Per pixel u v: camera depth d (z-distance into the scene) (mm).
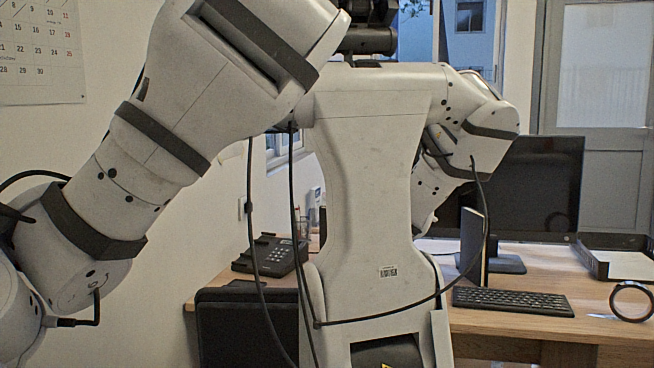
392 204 784
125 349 1167
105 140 424
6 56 814
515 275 1607
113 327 1120
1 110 812
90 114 1026
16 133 843
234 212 1807
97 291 459
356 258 771
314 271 778
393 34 803
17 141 845
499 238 1692
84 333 1025
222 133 408
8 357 431
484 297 1409
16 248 433
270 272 1608
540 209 1649
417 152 1696
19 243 431
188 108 397
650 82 3711
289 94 408
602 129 3830
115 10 1098
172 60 385
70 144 971
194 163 409
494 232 1692
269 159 2515
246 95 399
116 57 1106
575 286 1512
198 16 466
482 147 866
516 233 1678
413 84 787
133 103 403
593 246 1856
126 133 399
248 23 396
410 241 797
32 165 879
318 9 436
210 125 403
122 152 409
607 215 3943
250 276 1623
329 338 750
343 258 767
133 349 1199
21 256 431
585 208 3966
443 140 920
